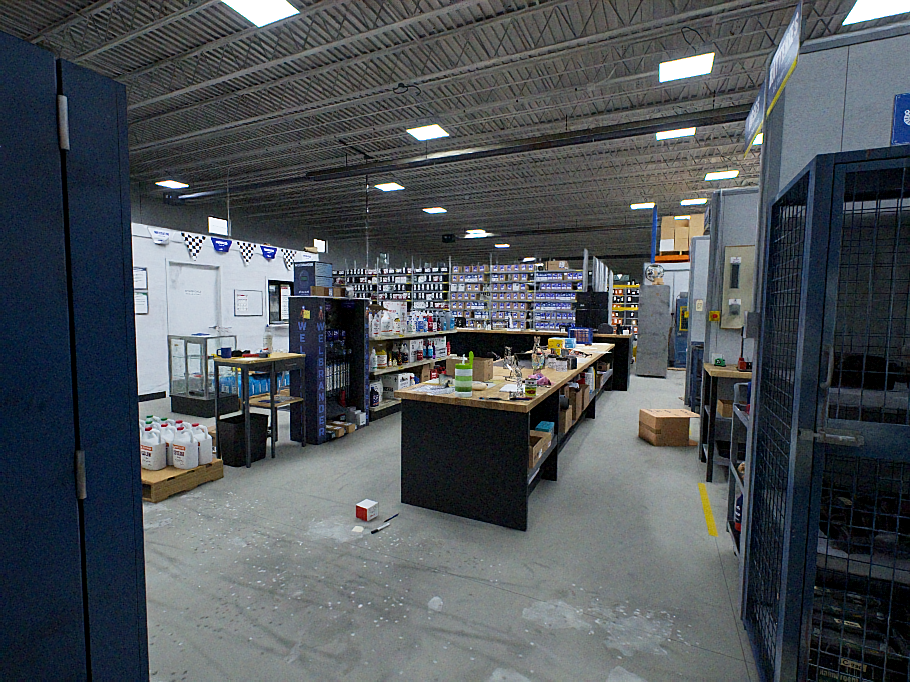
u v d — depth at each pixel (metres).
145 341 6.084
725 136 9.455
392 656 1.688
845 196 1.641
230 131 9.418
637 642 1.777
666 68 5.452
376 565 2.284
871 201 1.649
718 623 1.892
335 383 4.716
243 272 7.462
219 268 7.068
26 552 0.825
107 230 0.923
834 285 1.228
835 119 1.679
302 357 4.125
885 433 1.201
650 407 6.151
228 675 1.591
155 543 2.466
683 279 10.979
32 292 0.817
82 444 0.898
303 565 2.275
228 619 1.876
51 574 0.861
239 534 2.576
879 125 1.627
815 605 1.578
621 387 7.402
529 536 2.598
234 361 3.622
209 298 6.990
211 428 4.089
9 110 0.778
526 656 1.697
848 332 1.669
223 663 1.644
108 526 0.948
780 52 1.587
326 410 4.565
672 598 2.053
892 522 1.464
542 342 7.930
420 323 6.103
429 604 1.988
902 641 1.359
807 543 1.291
